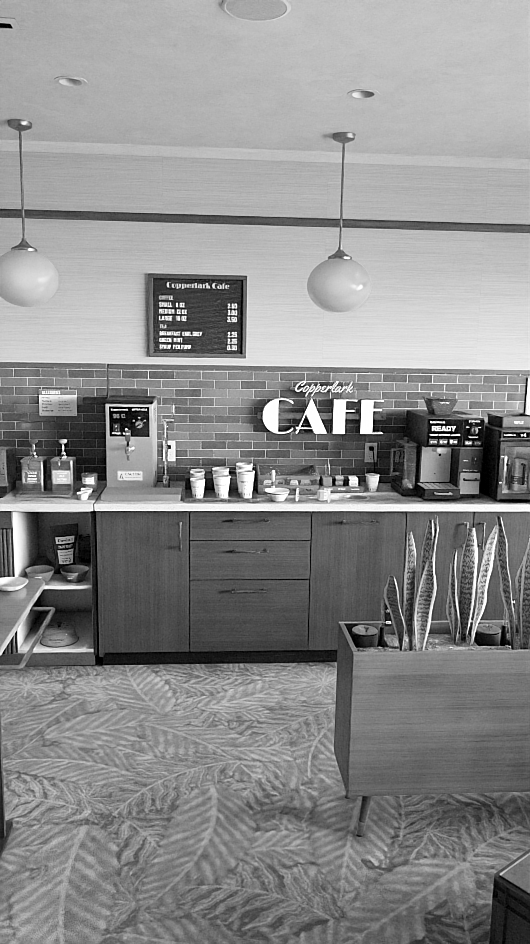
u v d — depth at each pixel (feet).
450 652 8.535
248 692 12.524
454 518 13.190
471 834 9.009
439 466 13.786
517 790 8.901
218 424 14.540
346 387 14.351
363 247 14.192
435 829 9.090
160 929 7.478
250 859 8.507
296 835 8.934
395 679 8.543
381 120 11.712
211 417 14.507
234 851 8.635
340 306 12.721
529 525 13.313
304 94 10.537
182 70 9.678
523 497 13.236
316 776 10.149
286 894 7.981
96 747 10.766
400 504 12.942
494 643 9.172
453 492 13.271
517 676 8.646
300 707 12.045
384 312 14.431
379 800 9.644
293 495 13.528
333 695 12.473
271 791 9.794
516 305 14.590
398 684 8.556
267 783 9.969
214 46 8.863
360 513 13.051
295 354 14.447
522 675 8.648
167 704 12.065
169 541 12.892
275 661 13.677
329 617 13.340
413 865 8.458
